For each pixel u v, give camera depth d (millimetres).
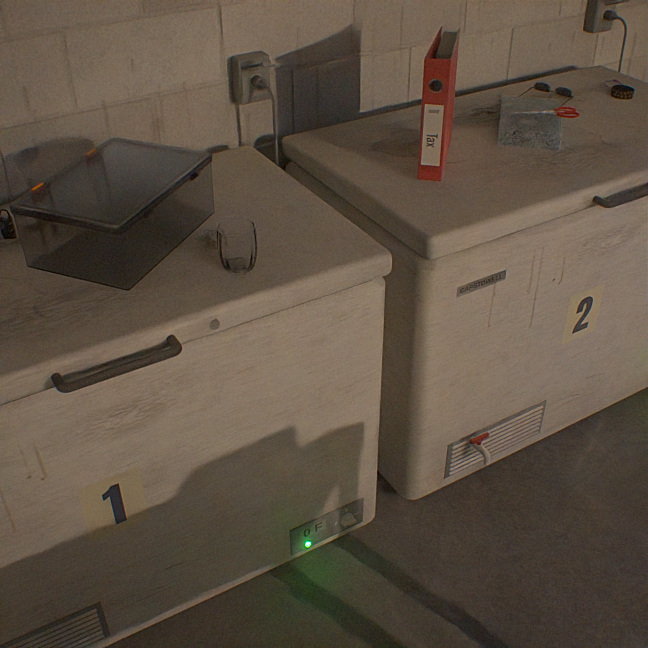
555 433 2514
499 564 2112
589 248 2082
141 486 1685
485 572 2092
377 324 1810
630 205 2081
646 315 2404
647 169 2053
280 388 1752
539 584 2059
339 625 1969
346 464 2008
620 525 2211
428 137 1932
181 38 2045
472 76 2604
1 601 1644
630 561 2112
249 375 1686
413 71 2473
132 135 2109
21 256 1718
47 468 1535
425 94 1874
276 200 1916
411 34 2400
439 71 1836
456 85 2588
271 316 1655
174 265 1681
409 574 2090
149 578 1844
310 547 2108
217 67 2136
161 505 1745
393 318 1997
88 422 1531
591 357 2358
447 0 2404
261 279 1634
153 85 2070
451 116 2105
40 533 1607
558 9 2653
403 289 1913
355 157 2112
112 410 1546
